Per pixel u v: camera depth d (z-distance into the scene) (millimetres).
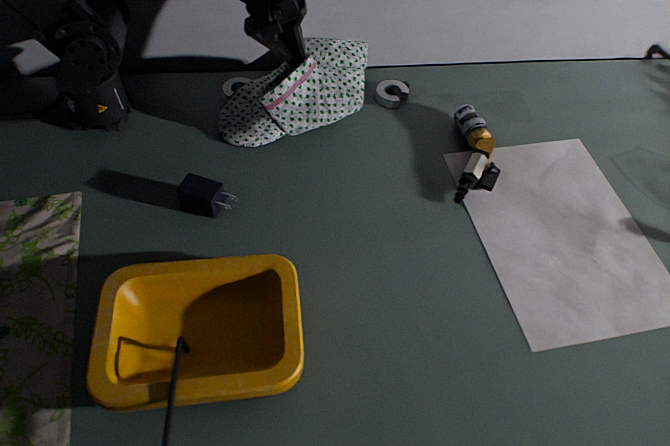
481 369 431
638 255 511
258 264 444
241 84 619
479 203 540
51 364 411
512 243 511
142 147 559
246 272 443
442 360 434
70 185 522
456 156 579
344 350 433
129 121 582
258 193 531
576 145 601
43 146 551
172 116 591
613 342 454
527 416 410
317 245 496
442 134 601
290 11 462
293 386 413
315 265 482
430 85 654
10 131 562
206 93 618
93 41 474
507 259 499
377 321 451
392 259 491
